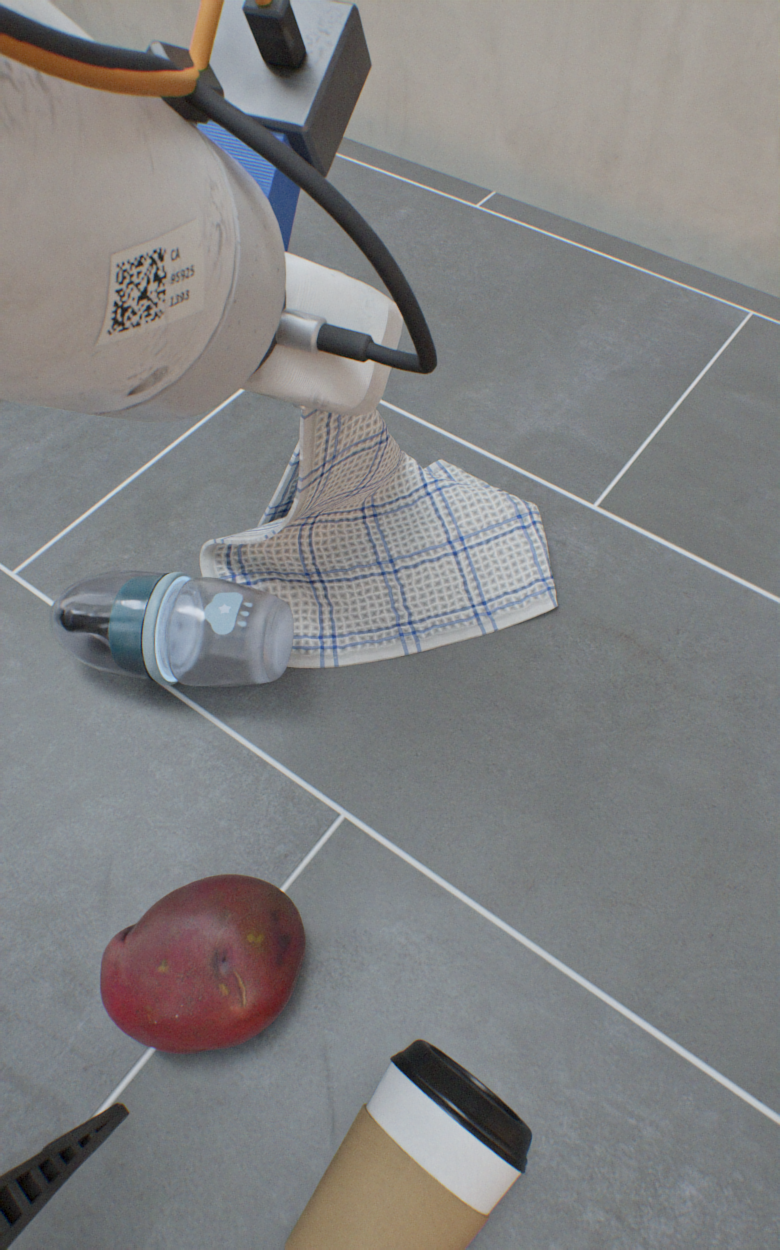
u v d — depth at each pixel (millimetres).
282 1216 332
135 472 562
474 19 768
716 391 607
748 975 383
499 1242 327
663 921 397
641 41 697
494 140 847
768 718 457
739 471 562
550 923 396
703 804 430
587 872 410
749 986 380
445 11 779
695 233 790
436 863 413
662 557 521
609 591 506
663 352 632
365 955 388
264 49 216
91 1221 331
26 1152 344
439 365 623
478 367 622
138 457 570
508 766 442
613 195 812
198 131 175
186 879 408
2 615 497
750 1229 329
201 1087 358
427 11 790
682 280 684
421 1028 371
